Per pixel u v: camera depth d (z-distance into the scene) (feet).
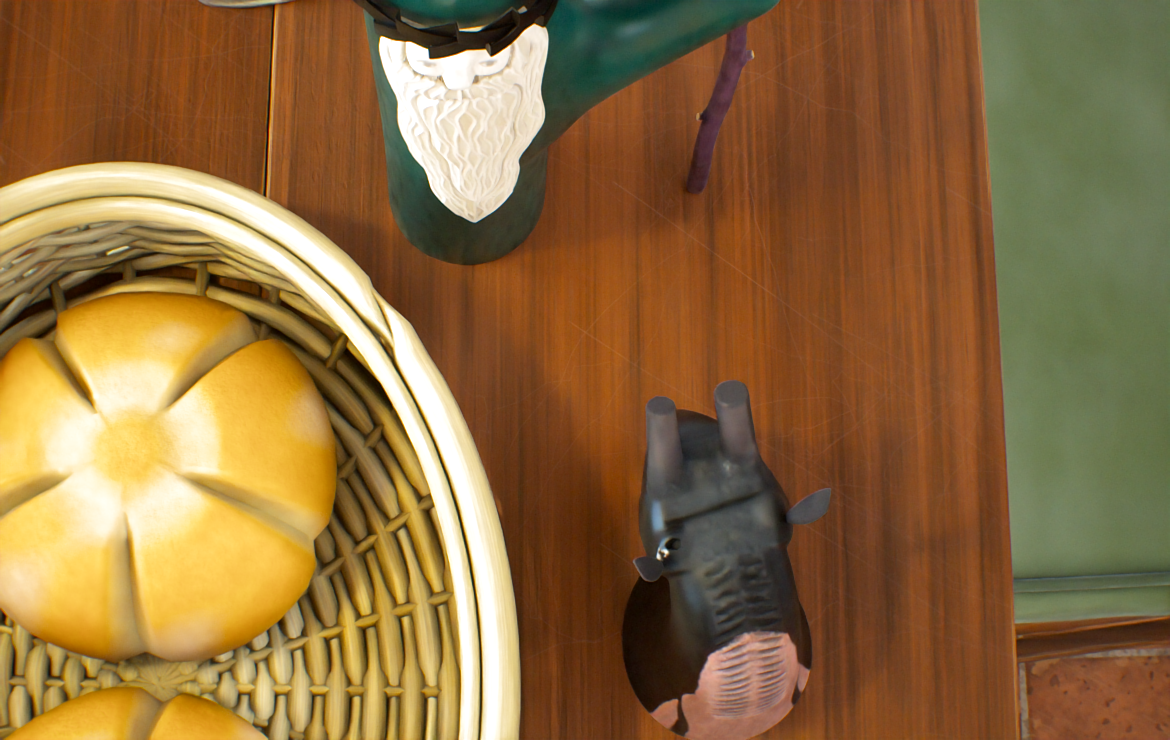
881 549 1.909
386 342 1.721
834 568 1.903
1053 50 3.167
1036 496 2.997
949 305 1.971
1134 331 3.049
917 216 1.994
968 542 1.912
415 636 1.852
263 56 2.020
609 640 1.881
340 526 1.882
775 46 2.036
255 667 1.849
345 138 2.000
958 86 2.030
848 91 2.026
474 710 1.632
